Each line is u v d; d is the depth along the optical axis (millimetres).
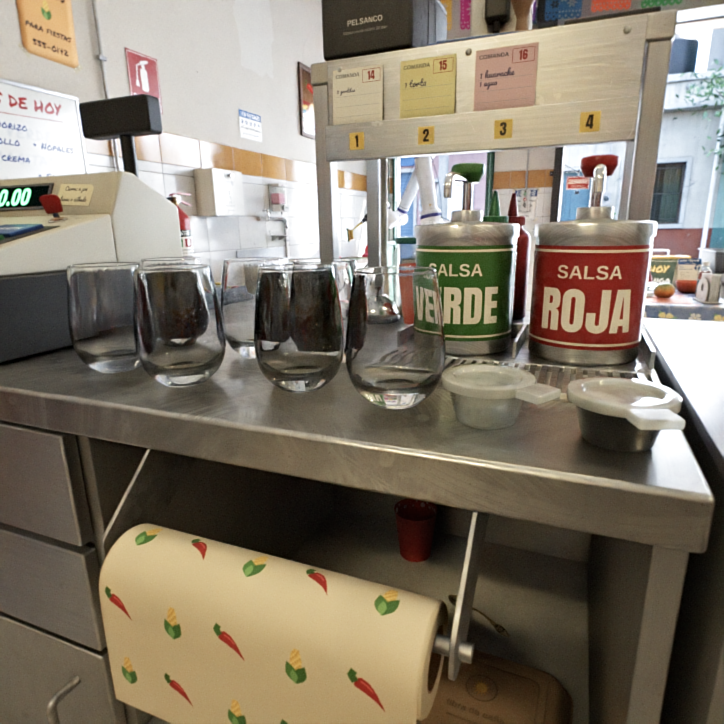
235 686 373
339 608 345
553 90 622
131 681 422
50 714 584
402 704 317
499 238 553
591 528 326
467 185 581
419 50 668
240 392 496
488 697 586
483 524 389
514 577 897
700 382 504
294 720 357
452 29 4593
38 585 598
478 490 349
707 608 354
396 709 319
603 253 500
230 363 603
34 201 798
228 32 2998
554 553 951
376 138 703
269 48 3382
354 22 704
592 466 334
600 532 325
